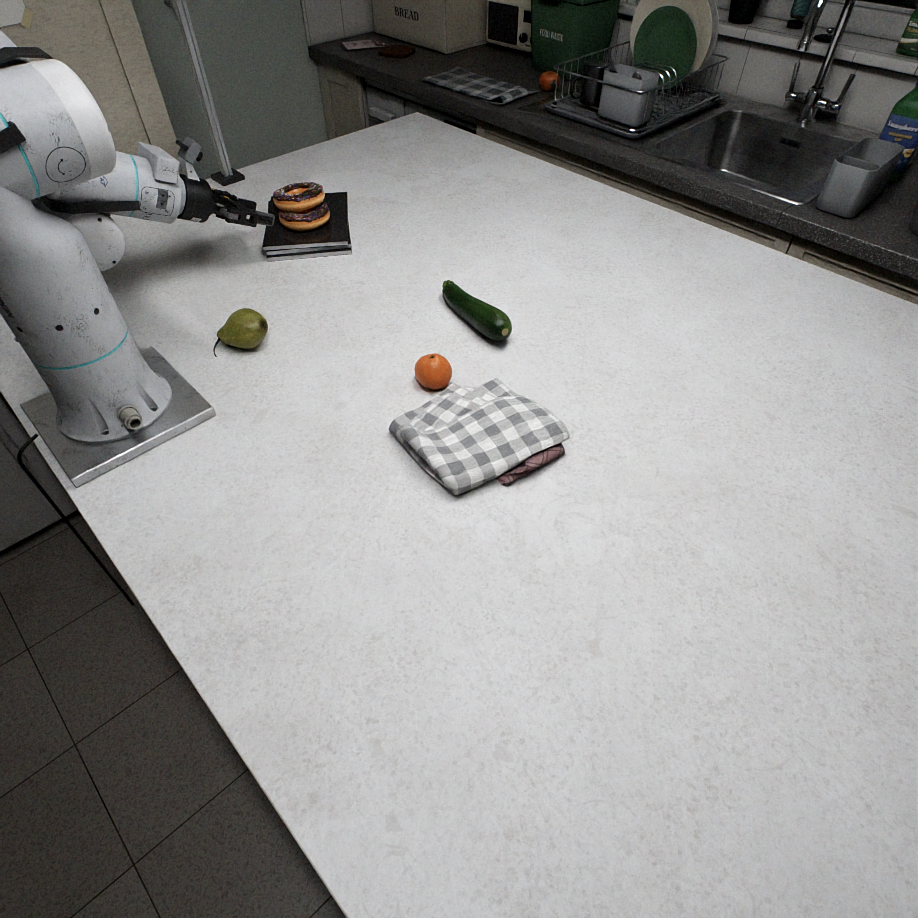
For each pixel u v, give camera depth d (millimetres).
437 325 1076
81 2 1266
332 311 1106
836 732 606
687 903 513
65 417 849
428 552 752
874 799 565
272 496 813
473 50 2157
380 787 573
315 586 720
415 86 1914
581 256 1236
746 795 568
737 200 1367
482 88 1850
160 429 875
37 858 1286
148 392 877
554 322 1081
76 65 1315
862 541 761
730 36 1723
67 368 781
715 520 784
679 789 571
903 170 1385
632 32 1789
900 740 601
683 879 524
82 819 1335
